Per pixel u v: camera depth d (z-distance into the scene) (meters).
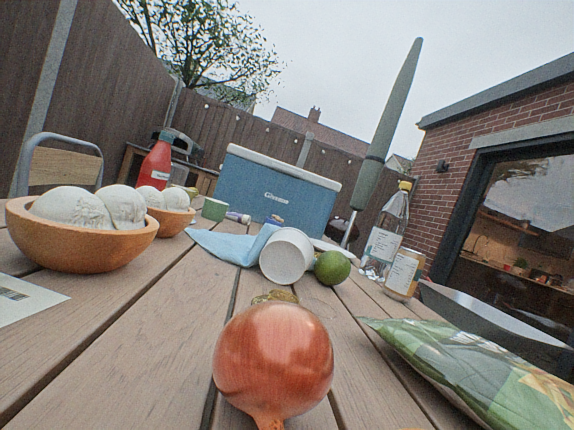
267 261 0.400
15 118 1.279
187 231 0.514
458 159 2.953
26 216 0.204
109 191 0.264
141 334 0.189
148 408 0.137
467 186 2.739
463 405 0.202
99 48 1.654
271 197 1.007
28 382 0.129
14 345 0.146
